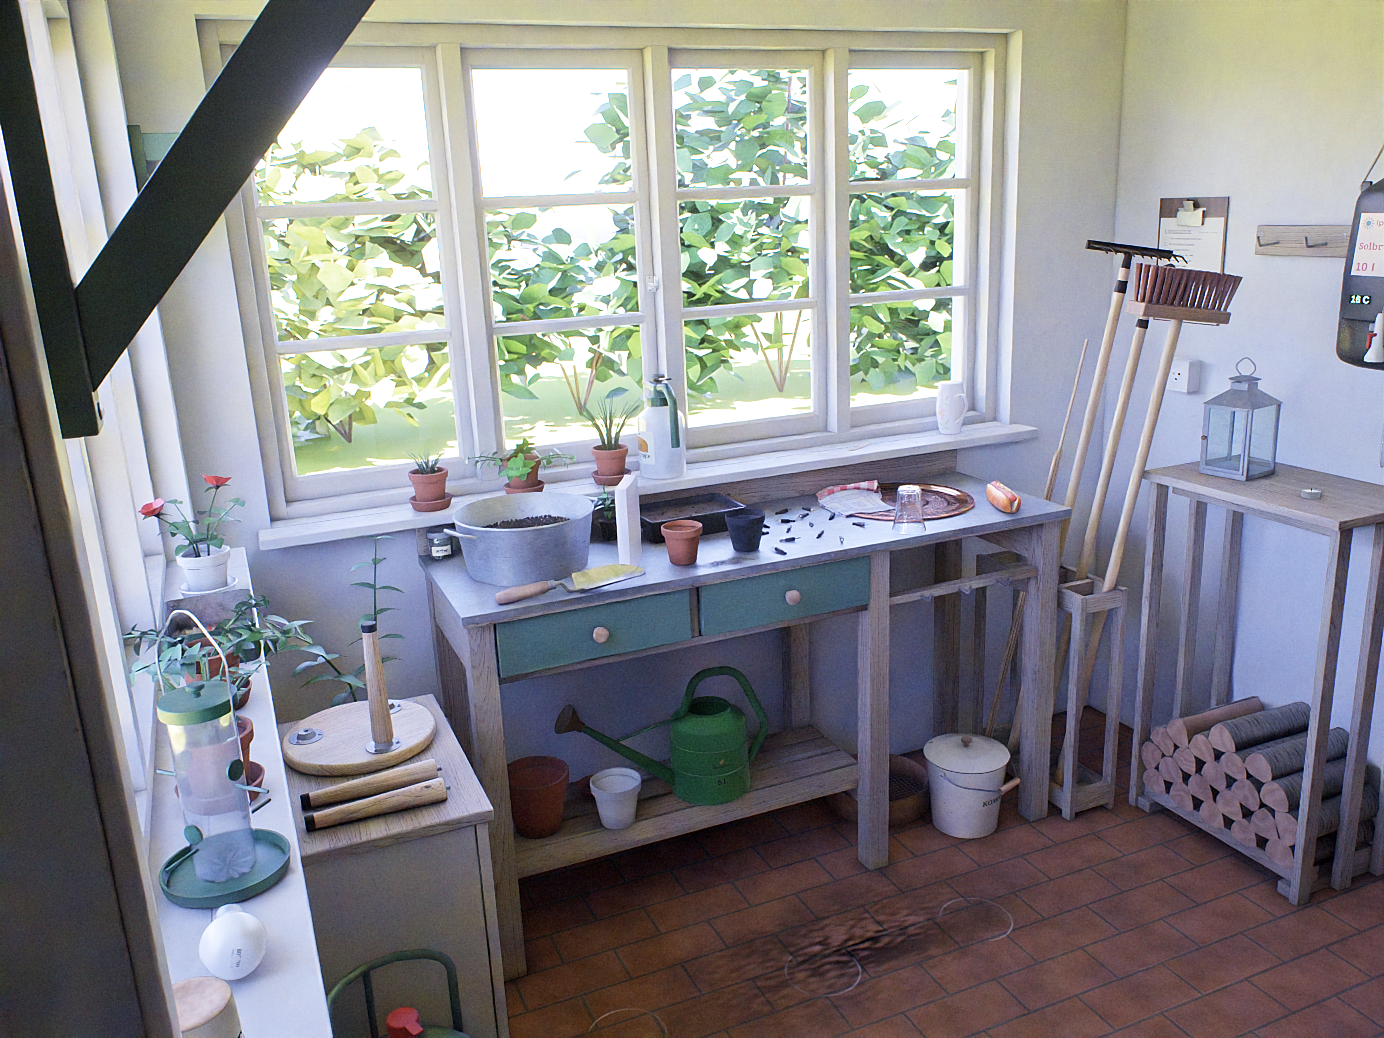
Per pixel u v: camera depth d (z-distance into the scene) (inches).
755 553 98.86
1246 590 117.78
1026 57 117.48
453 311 104.62
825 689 126.05
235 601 74.68
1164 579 128.04
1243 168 110.72
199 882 45.24
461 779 72.47
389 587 95.45
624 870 111.87
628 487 93.59
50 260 20.83
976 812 113.48
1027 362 126.66
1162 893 104.53
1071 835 114.47
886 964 96.58
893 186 119.86
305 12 21.72
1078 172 123.44
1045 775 116.45
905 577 126.86
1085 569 116.04
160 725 60.65
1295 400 109.16
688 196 111.10
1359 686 98.68
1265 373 111.82
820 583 99.49
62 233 20.86
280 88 21.85
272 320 98.76
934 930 100.74
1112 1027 88.25
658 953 99.30
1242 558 117.66
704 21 103.15
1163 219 120.40
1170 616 128.02
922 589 105.54
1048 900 104.25
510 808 92.87
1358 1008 89.10
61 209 21.28
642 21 100.93
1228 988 91.92
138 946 21.44
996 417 129.55
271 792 53.04
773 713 124.00
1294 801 101.63
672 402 105.74
